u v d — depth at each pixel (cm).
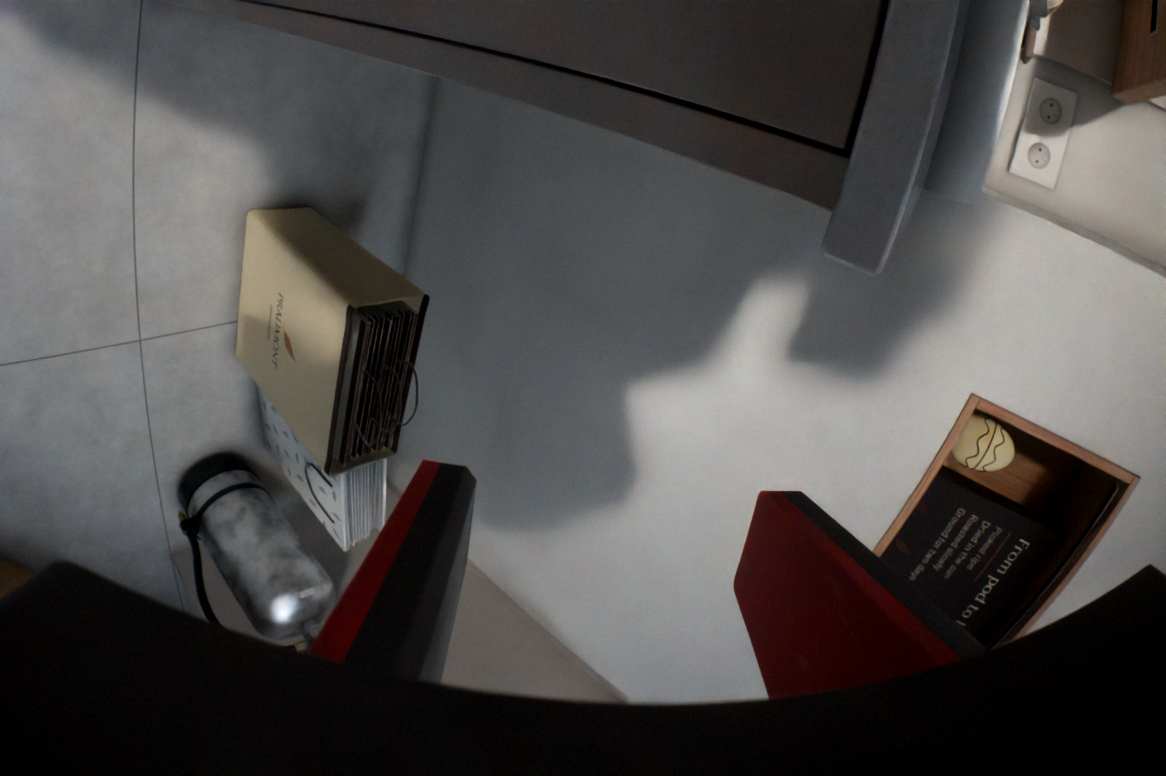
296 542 97.3
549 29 23.5
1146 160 47.2
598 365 95.7
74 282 81.1
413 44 29.9
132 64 77.8
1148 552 26.5
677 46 19.4
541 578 108.5
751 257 75.3
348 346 77.4
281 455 112.9
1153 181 46.2
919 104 12.7
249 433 116.7
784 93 16.8
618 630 94.1
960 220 54.5
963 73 30.7
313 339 84.4
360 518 99.3
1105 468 37.1
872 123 13.7
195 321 99.5
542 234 102.9
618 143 90.1
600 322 94.9
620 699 94.3
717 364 79.7
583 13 22.2
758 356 75.0
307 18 38.1
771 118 17.2
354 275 85.6
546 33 23.6
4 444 77.5
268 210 102.3
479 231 114.4
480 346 116.8
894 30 13.0
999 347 50.7
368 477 96.0
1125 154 50.3
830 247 14.9
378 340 81.3
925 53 12.4
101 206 81.1
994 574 50.5
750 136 17.8
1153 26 32.9
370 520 103.0
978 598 51.4
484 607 116.1
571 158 97.0
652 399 88.2
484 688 95.5
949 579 55.8
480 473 119.9
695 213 81.3
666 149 20.1
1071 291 43.9
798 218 70.1
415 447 136.8
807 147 16.4
